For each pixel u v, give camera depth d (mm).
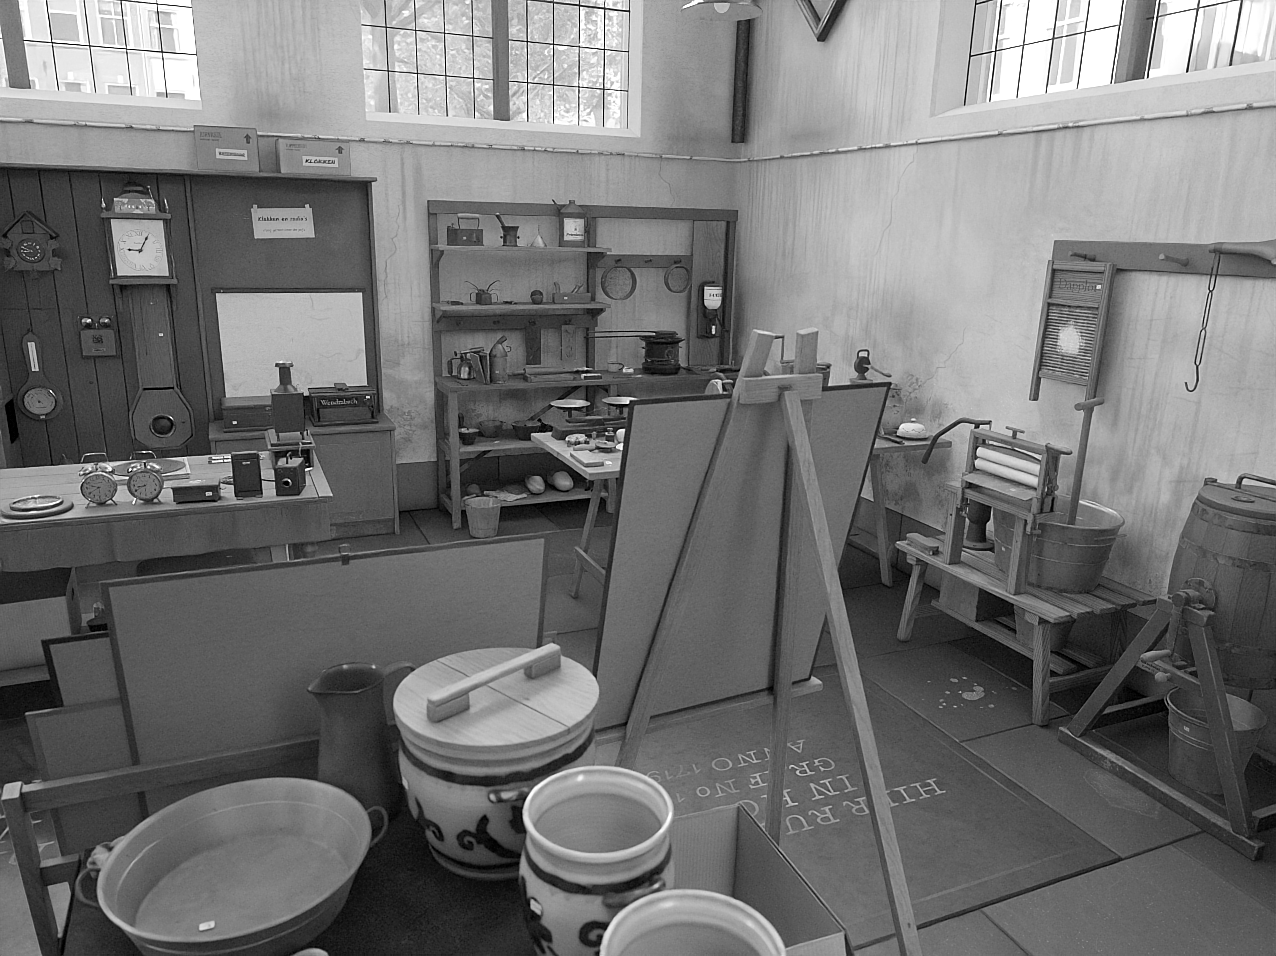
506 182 5377
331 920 1270
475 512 5128
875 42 4650
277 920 1161
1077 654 3490
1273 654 2723
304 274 5046
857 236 4916
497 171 5341
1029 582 3452
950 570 3622
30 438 4705
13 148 4426
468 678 1360
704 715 2173
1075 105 3617
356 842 1372
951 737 3260
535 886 1116
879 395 1970
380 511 5143
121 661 1452
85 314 4661
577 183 5542
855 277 4962
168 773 1558
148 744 1537
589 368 5740
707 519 1878
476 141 5253
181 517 3077
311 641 1567
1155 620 2855
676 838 1855
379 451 5052
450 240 5150
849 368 5080
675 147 5726
